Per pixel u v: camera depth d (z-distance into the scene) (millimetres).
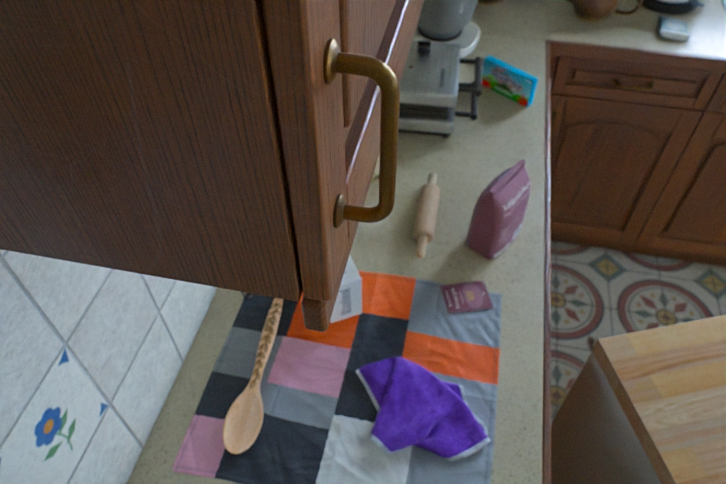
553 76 1774
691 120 1760
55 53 279
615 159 1925
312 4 246
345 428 899
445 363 972
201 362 979
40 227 395
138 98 290
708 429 874
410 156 1323
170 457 873
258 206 331
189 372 966
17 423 596
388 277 1093
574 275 2247
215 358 983
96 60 277
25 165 349
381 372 944
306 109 275
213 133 296
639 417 891
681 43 1633
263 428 901
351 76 360
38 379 617
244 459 869
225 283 398
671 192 1973
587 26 1698
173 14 250
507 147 1341
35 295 592
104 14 257
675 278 2234
